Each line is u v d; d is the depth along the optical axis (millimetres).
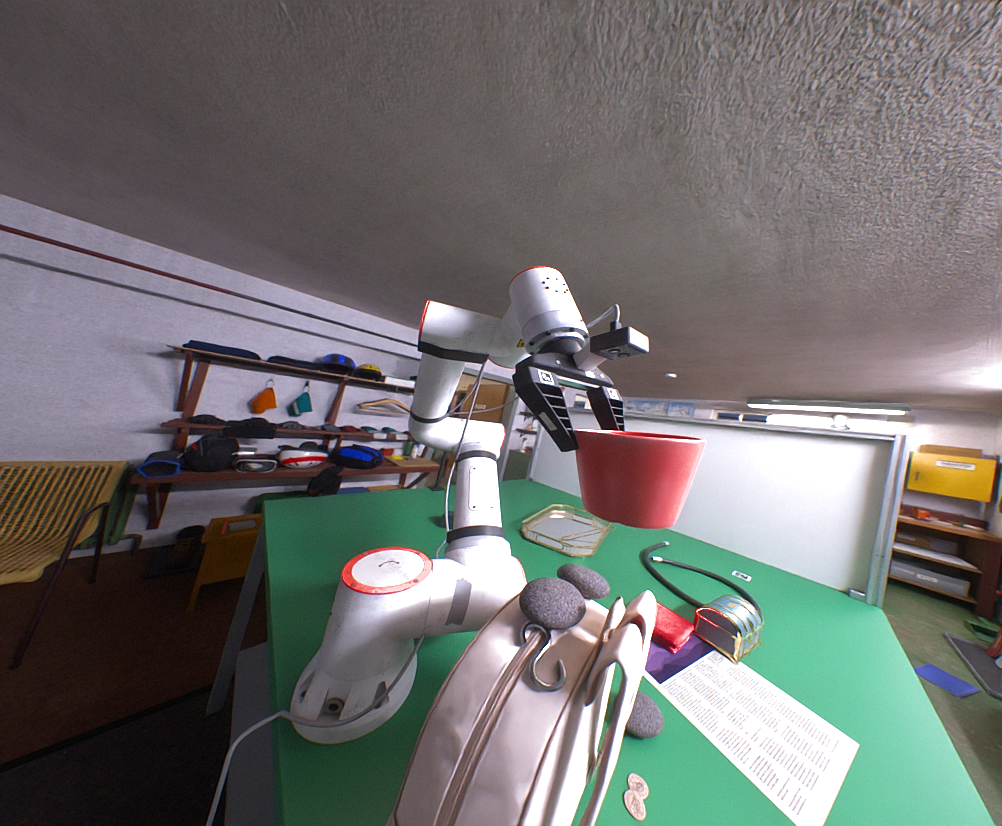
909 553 2511
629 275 1197
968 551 2528
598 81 543
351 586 341
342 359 1957
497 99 598
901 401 2742
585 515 1234
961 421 2781
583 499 247
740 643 510
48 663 964
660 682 446
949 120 528
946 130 544
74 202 1224
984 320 1169
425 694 378
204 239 1397
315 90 630
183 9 520
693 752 353
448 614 365
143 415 1583
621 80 536
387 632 342
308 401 2006
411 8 478
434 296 1721
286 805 261
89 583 1328
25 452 1359
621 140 647
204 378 1704
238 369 1816
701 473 1164
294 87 629
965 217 720
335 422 2224
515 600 281
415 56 543
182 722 853
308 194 970
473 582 398
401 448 2530
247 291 1797
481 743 186
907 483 2791
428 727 206
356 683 331
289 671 384
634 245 1002
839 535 874
